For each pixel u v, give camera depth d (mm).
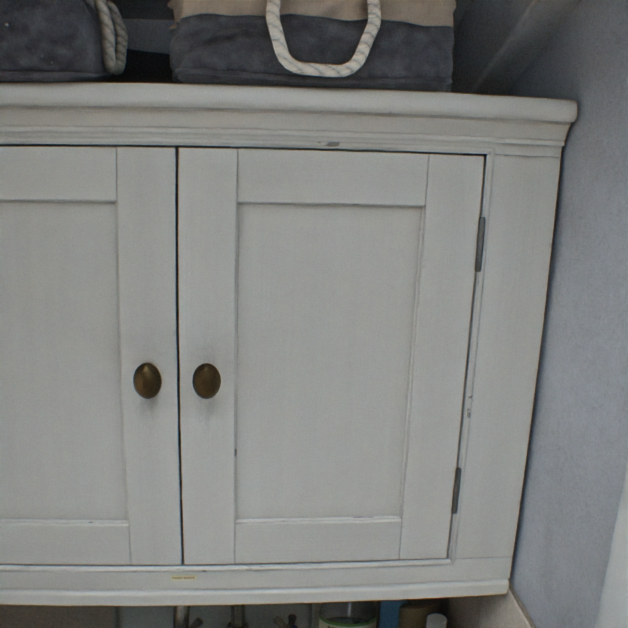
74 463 939
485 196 895
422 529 1003
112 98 792
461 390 956
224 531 974
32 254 867
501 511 1009
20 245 863
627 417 752
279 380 938
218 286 890
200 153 848
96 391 918
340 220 895
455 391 956
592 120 825
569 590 870
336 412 957
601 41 799
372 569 1012
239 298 906
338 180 873
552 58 925
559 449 911
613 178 781
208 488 956
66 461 937
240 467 963
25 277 873
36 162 831
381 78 817
